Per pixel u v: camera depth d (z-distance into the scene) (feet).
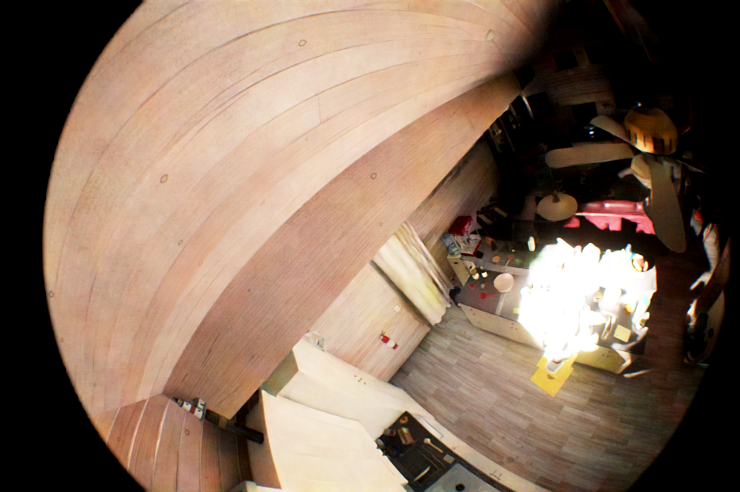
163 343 1.192
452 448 3.796
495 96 5.794
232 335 2.188
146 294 0.836
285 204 2.319
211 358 1.948
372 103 2.164
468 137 4.705
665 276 2.503
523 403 5.136
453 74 3.082
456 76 3.267
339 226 3.046
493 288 7.544
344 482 1.723
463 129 4.576
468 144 4.707
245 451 1.702
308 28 0.738
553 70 10.255
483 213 12.730
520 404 5.188
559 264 5.291
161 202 0.745
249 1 0.280
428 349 10.388
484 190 13.568
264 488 0.760
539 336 5.519
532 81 13.203
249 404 3.158
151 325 0.952
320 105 1.548
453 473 3.004
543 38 5.960
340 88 1.547
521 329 6.202
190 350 1.743
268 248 2.484
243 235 1.933
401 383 9.530
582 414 2.924
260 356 2.426
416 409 6.690
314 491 1.204
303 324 2.823
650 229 3.344
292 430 2.480
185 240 1.144
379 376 9.704
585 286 4.578
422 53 1.870
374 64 1.555
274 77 0.927
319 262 2.917
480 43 2.501
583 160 1.611
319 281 2.936
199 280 1.563
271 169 1.673
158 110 0.375
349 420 4.368
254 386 2.325
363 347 8.996
